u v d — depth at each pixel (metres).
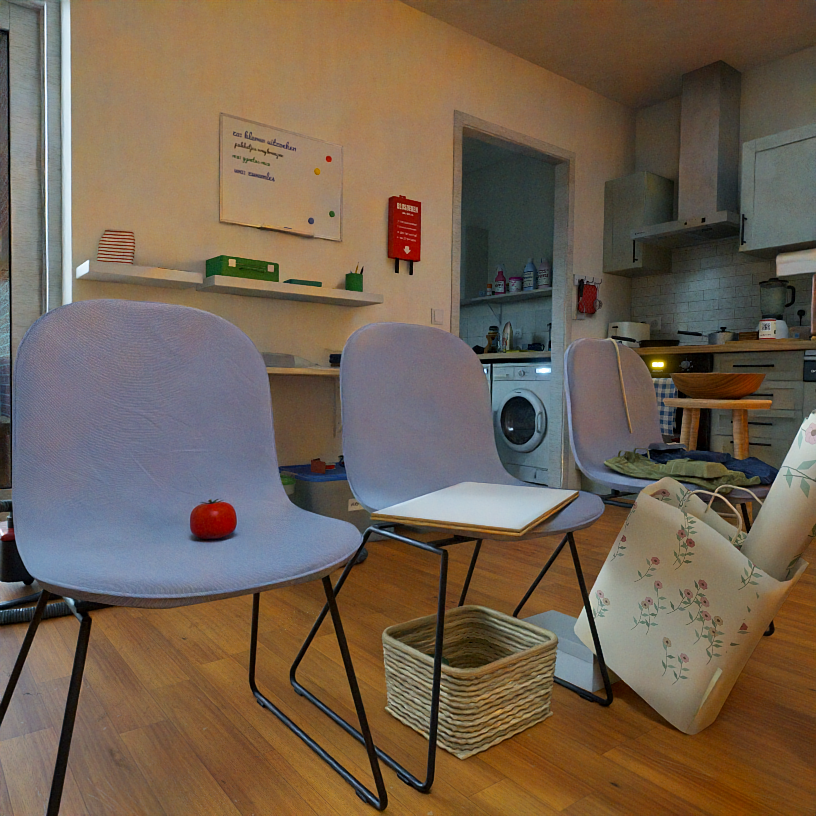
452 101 3.481
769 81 3.799
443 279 3.489
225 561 0.830
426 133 3.381
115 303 1.130
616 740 1.261
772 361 3.261
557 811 1.048
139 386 1.131
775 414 3.245
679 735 1.282
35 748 1.207
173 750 1.206
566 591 2.176
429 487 1.400
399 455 1.427
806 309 3.647
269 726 1.295
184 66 2.616
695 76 3.892
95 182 2.433
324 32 2.996
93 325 1.097
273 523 1.058
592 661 1.449
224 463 1.188
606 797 1.085
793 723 1.335
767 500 1.188
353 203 3.126
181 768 1.151
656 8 3.276
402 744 1.237
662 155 4.341
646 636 1.338
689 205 3.932
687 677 1.271
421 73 3.347
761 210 3.524
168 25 2.572
